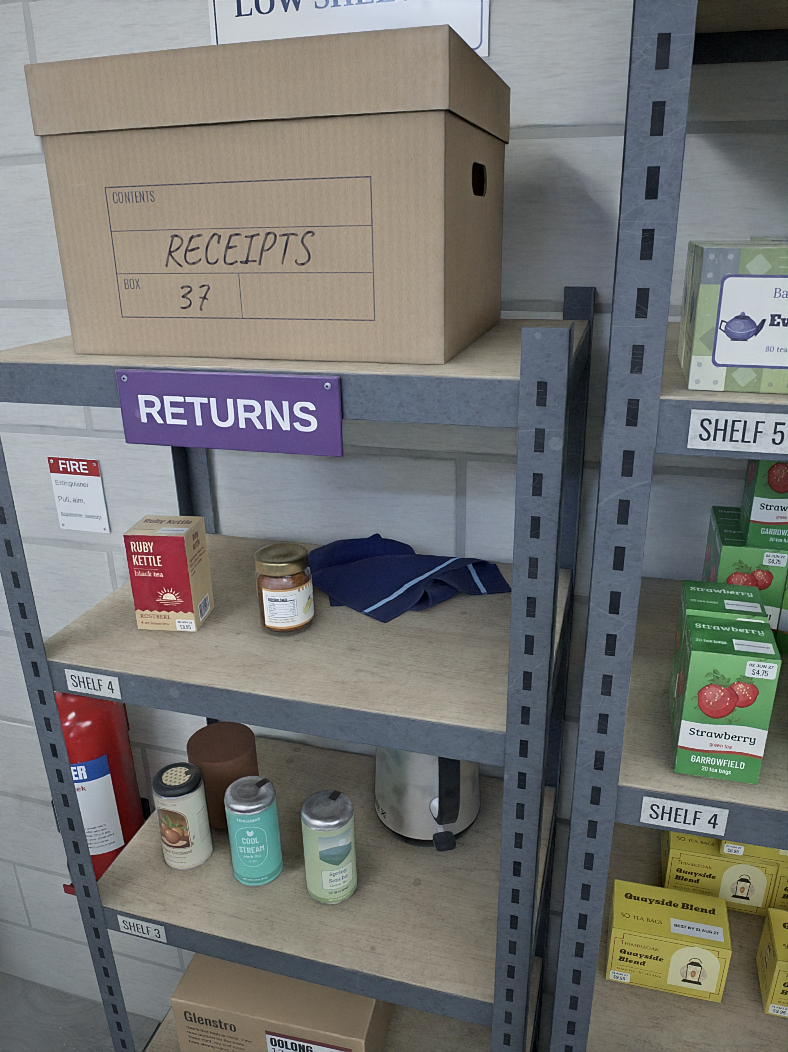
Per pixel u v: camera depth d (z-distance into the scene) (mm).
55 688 893
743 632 662
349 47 601
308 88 620
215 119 649
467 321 755
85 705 1305
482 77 708
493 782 1238
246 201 671
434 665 857
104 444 1249
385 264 658
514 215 959
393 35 589
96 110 674
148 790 1515
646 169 496
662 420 552
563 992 774
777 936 859
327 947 957
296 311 694
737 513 928
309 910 1010
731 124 862
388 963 934
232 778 1121
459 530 1133
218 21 966
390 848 1110
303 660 871
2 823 1684
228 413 695
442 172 619
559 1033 797
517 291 991
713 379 558
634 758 703
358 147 629
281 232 672
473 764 1094
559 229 951
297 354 709
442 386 639
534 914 835
